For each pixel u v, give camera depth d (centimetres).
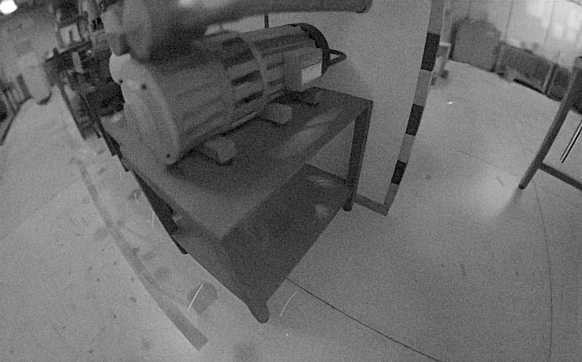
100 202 105.9
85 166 133.1
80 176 124.3
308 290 74.6
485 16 326.6
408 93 64.7
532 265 69.6
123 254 82.6
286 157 47.7
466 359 49.8
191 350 57.5
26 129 219.8
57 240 83.9
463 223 92.0
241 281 43.0
